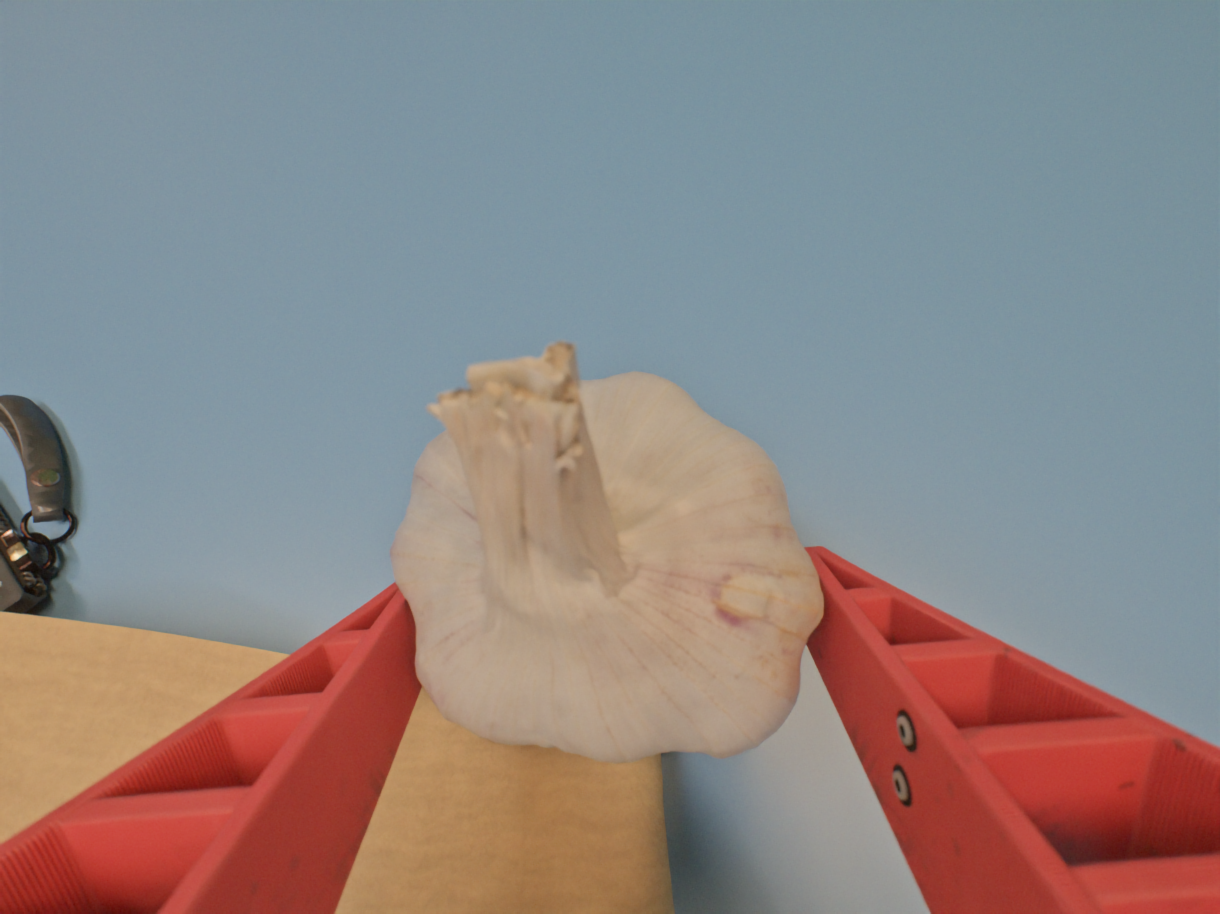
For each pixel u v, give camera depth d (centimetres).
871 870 12.5
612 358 17.2
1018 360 17.1
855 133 20.5
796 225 19.0
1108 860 5.8
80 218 19.2
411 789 12.1
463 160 20.1
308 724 6.4
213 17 23.0
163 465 16.0
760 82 21.5
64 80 21.7
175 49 22.3
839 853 12.6
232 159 20.2
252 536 15.3
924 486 15.7
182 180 19.8
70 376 17.0
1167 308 17.8
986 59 21.9
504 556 5.7
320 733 6.4
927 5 23.1
